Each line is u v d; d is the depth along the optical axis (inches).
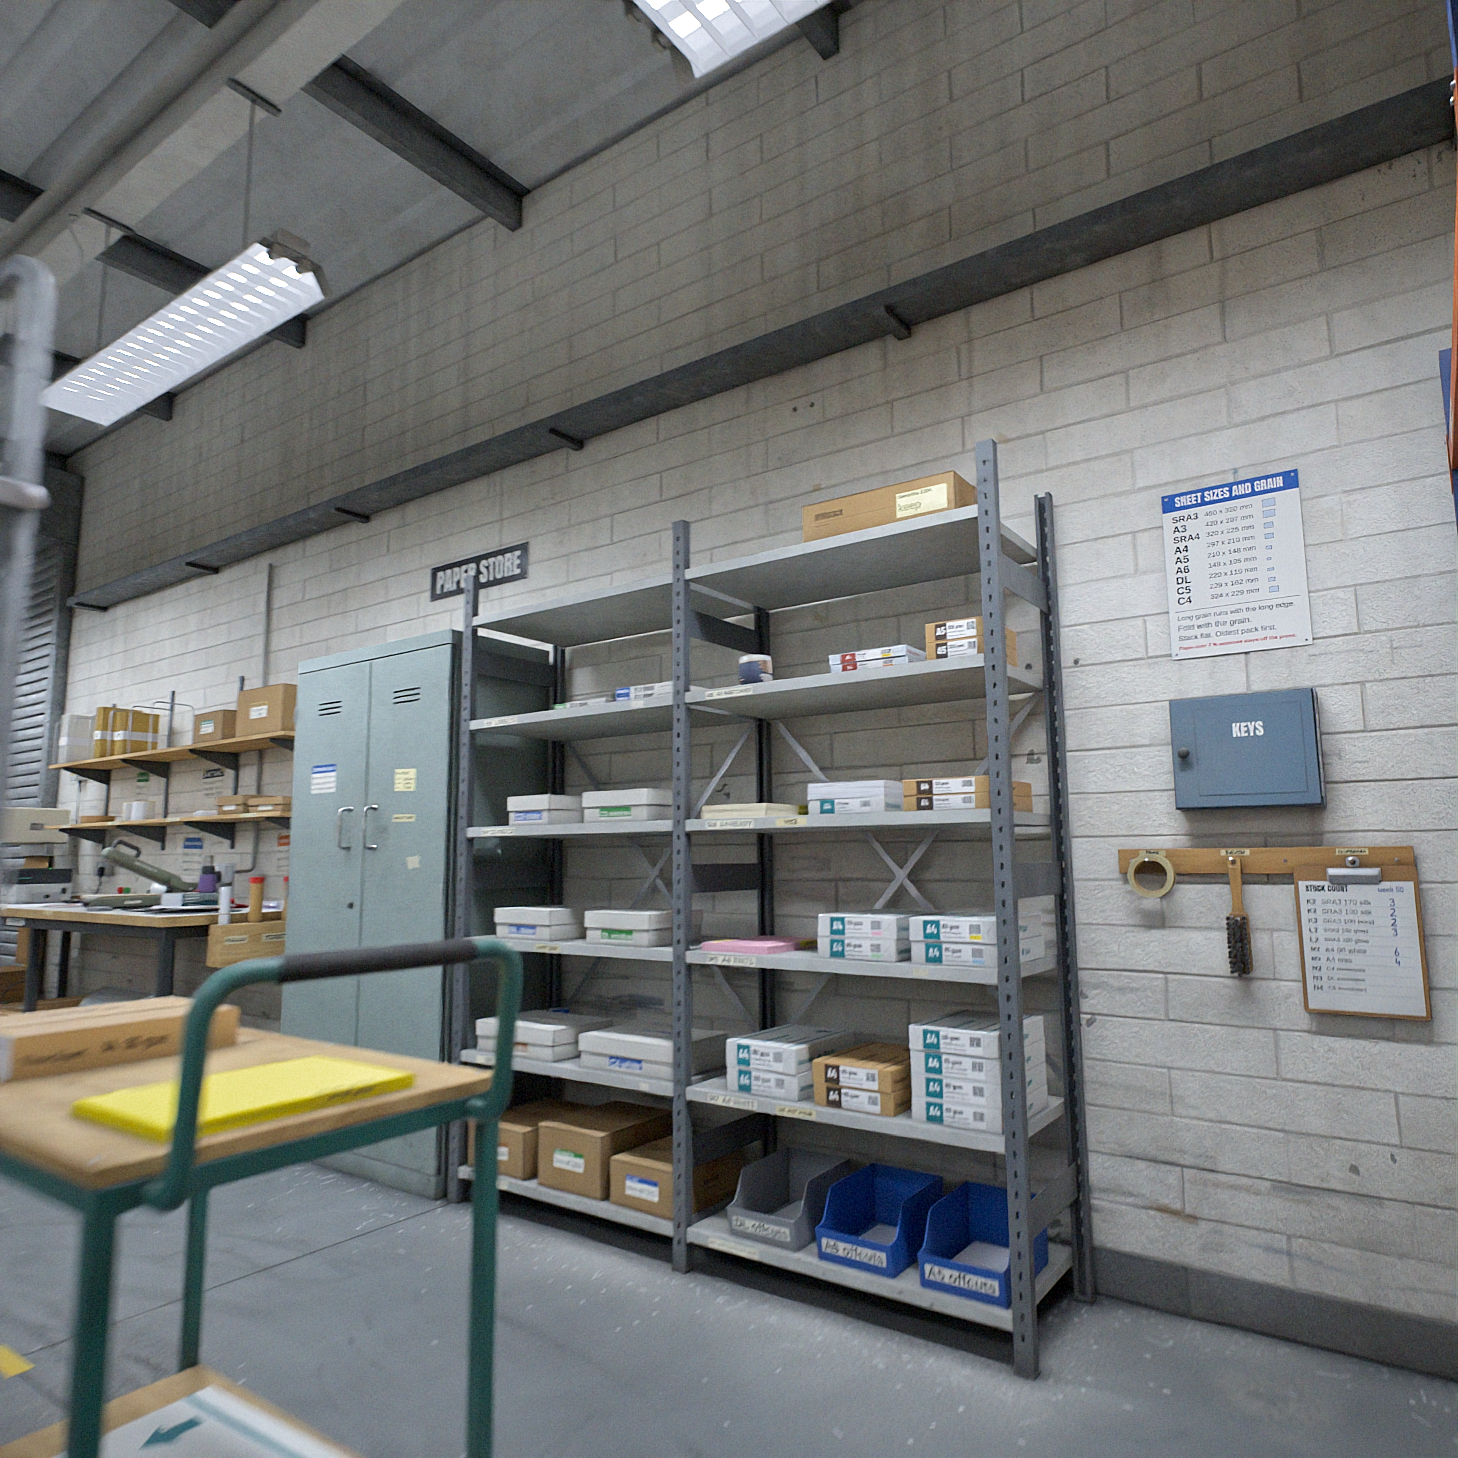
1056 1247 93.77
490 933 130.99
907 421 114.74
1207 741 89.44
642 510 138.05
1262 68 95.65
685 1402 75.42
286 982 37.88
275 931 157.75
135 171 131.87
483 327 163.44
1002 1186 99.50
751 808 101.29
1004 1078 82.07
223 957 150.70
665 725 124.06
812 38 123.70
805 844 117.05
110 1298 35.00
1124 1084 93.74
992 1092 83.76
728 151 135.41
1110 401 101.08
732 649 126.36
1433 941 80.99
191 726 208.31
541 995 137.44
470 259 167.39
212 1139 38.64
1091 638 99.79
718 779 123.63
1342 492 88.09
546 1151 112.56
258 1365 81.47
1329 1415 73.00
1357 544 86.99
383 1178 126.61
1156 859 92.06
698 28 80.46
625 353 143.22
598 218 149.63
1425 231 86.35
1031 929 91.70
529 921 118.23
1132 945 94.57
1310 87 92.96
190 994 197.43
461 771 126.87
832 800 95.69
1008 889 83.48
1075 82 106.77
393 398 176.68
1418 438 85.12
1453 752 81.47
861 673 93.99
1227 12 98.13
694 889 106.36
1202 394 95.89
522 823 120.91
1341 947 83.58
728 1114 119.59
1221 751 88.68
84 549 250.83
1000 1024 82.72
